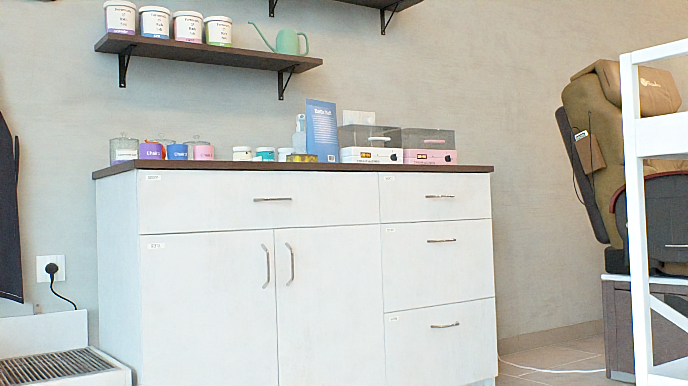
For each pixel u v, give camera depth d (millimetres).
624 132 816
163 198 1793
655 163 2697
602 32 3814
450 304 2380
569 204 3562
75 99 2132
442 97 3063
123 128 2215
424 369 2295
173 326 1792
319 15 2691
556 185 3507
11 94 2025
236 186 1919
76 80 2136
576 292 3560
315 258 2062
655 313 2487
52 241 2071
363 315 2157
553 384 2651
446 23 3101
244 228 1927
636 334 805
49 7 2100
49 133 2082
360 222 2168
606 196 2631
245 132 2474
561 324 3475
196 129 2363
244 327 1912
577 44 3672
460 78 3136
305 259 2041
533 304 3356
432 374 2315
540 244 3409
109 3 2114
